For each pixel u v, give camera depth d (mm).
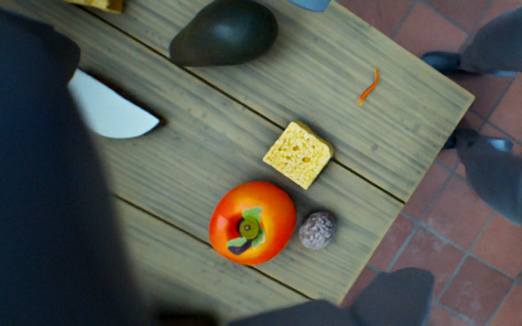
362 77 410
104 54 374
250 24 328
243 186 365
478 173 625
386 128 418
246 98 395
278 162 383
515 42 529
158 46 380
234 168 398
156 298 397
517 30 525
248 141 398
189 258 398
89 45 372
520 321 1274
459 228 1221
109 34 373
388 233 1189
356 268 424
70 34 369
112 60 375
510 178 535
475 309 1248
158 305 397
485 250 1239
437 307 1229
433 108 424
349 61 407
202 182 395
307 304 67
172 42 358
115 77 377
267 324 57
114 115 365
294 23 397
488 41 602
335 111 409
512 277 1259
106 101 362
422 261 1211
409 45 1158
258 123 399
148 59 380
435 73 421
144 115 367
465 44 1182
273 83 398
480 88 1199
